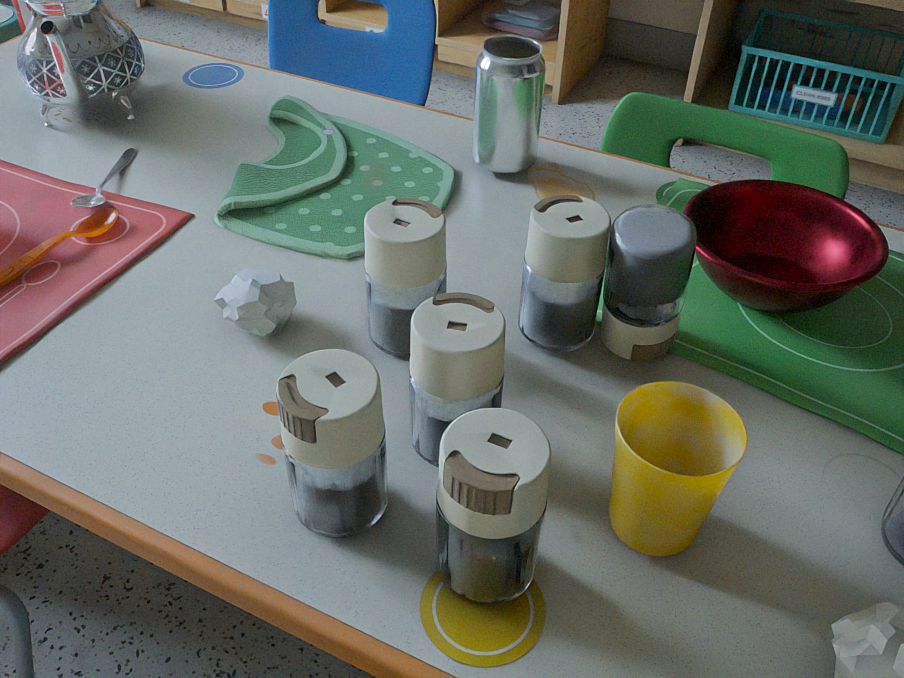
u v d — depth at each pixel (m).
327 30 1.267
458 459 0.416
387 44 1.247
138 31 2.351
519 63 0.751
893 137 1.795
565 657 0.452
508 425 0.433
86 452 0.551
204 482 0.535
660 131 0.945
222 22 2.411
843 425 0.586
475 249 0.735
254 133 0.884
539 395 0.602
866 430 0.577
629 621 0.469
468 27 2.154
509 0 2.139
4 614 0.999
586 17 2.051
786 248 0.731
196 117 0.908
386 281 0.577
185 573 0.499
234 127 0.893
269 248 0.729
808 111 1.835
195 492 0.529
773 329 0.660
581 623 0.467
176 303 0.669
